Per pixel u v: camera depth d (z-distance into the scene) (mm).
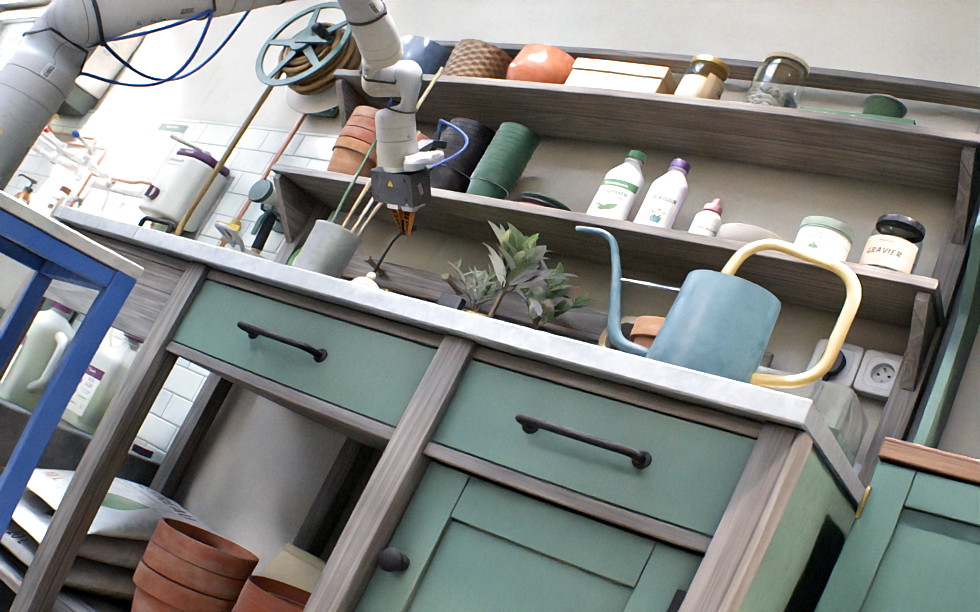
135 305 1446
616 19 2186
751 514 893
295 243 2152
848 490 1168
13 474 850
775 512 898
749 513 894
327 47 2278
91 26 1007
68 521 1268
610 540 967
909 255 1439
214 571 1294
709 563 886
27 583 1246
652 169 1927
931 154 1506
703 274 1055
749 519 891
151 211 2357
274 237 2283
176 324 1372
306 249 1742
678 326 1034
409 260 2074
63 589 1415
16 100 969
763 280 1578
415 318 1149
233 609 1192
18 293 1606
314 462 1916
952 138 1435
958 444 1424
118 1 1024
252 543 1882
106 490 1318
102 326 909
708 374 963
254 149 2496
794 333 1634
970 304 1344
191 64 2902
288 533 1857
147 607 1273
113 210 2665
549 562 989
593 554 966
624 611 923
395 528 1080
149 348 1363
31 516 1413
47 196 2897
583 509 976
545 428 997
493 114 2048
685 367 1002
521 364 1093
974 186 1482
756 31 1997
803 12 1972
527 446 1041
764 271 1536
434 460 1113
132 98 2969
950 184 1572
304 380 1218
